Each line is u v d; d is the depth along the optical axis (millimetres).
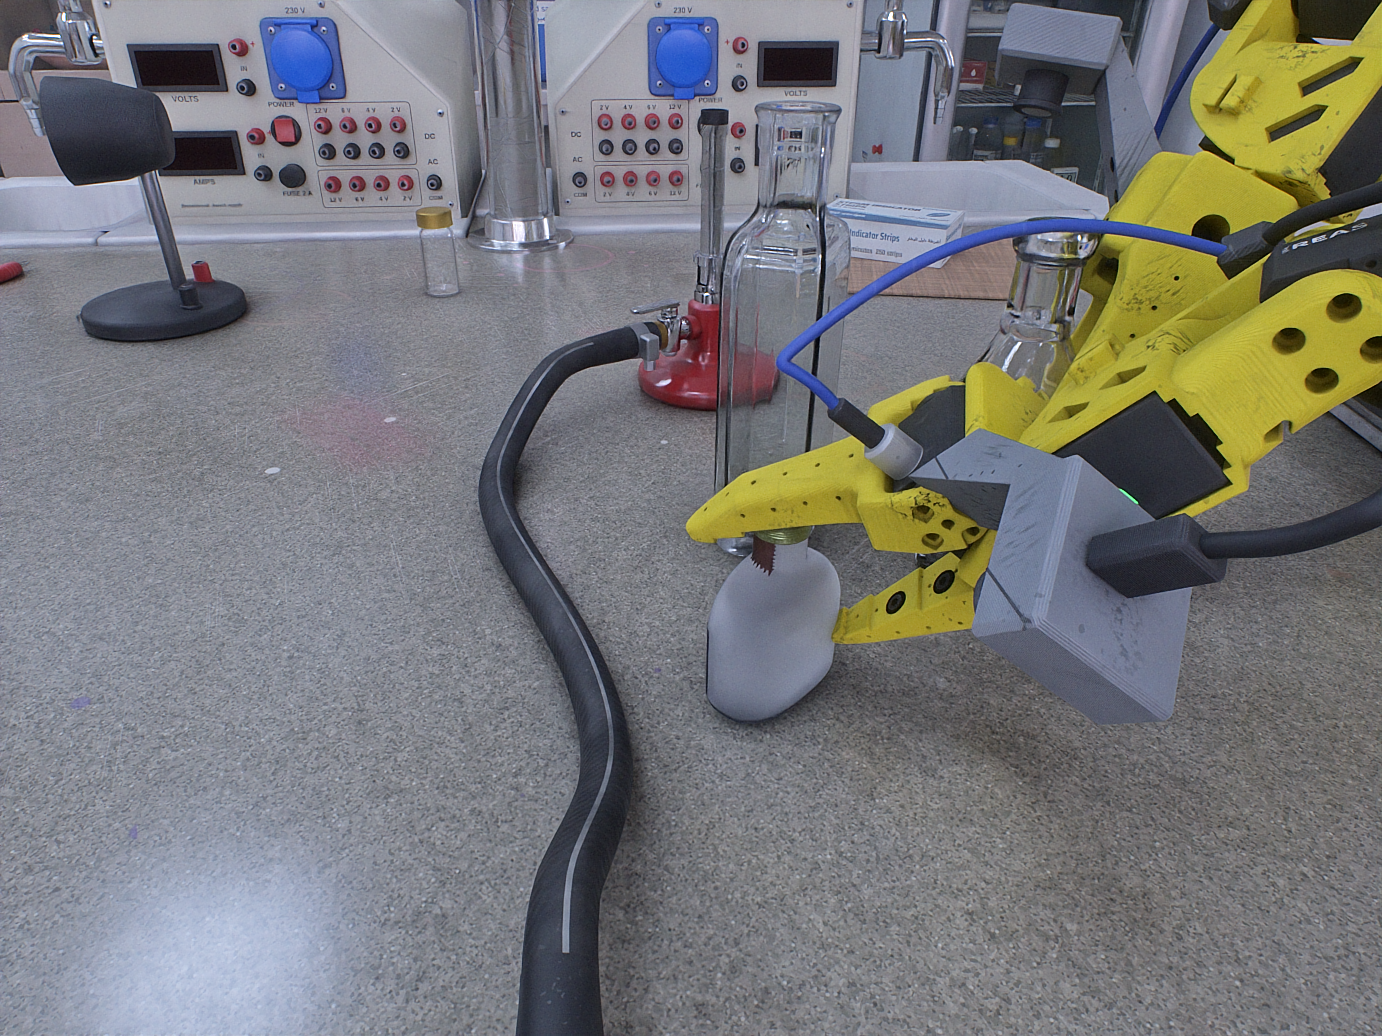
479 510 407
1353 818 262
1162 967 223
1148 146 307
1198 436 186
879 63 2267
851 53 814
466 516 402
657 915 234
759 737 288
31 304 646
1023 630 152
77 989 217
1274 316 175
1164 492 191
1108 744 286
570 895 185
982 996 216
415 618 340
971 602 264
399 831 257
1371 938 230
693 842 254
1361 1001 216
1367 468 444
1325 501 416
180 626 335
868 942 228
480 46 706
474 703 301
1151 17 1953
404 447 459
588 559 374
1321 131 255
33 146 1984
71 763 278
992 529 222
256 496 416
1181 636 165
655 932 230
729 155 841
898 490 235
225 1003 214
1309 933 231
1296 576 365
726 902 238
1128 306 276
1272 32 288
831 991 217
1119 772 276
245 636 330
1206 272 266
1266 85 272
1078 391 217
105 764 278
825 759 280
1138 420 188
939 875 245
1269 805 266
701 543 384
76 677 311
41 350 571
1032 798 268
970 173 1070
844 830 258
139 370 543
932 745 286
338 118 792
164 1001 215
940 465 212
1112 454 193
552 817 261
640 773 275
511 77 712
